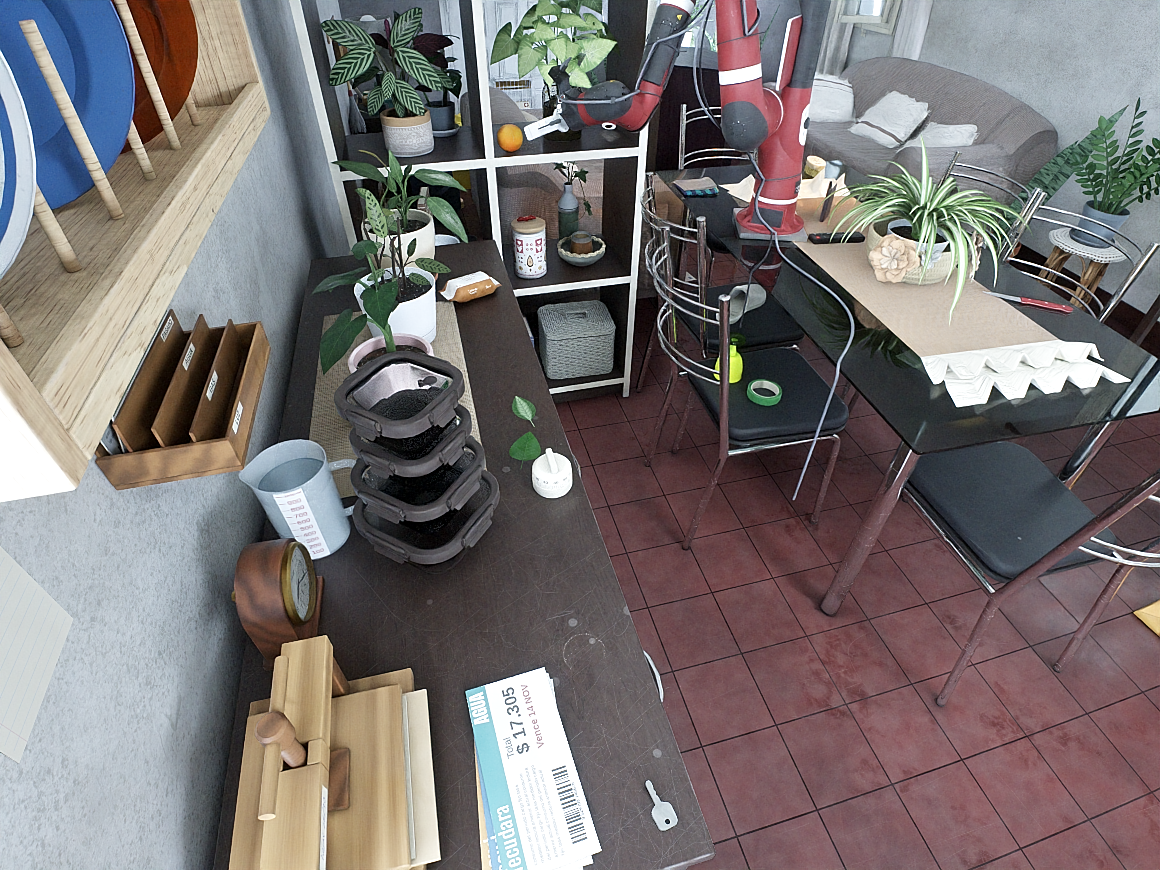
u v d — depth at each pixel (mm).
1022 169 3050
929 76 3525
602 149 1784
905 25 3835
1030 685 1537
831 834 1289
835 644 1633
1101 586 1765
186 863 606
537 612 810
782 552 1868
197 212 377
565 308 2394
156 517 681
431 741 682
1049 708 1490
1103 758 1394
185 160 455
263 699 715
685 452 2207
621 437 2267
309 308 1412
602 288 2477
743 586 1775
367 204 1115
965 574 1803
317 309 1408
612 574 856
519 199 2404
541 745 674
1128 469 2144
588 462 2166
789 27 1451
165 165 447
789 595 1751
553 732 685
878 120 3680
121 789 528
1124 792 1334
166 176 428
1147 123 2650
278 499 775
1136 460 2180
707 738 1447
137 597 614
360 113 3532
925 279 1589
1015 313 1510
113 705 541
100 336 246
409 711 684
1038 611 1704
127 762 545
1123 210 2617
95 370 239
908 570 1816
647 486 2079
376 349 1092
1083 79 2888
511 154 1746
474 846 603
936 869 1233
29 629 452
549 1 1629
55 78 315
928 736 1444
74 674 497
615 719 702
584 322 2310
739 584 1780
